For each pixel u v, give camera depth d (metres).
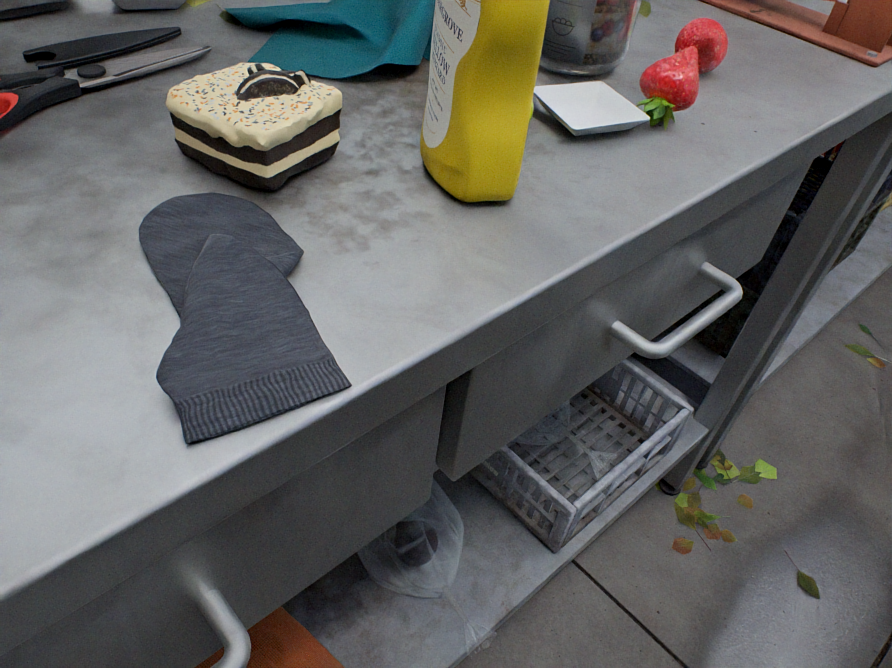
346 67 0.526
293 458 0.289
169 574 0.294
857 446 1.471
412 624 0.896
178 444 0.266
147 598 0.293
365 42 0.559
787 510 1.336
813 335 1.403
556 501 0.916
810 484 1.386
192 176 0.402
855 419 1.529
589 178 0.441
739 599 1.192
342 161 0.429
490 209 0.405
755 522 1.309
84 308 0.315
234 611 0.354
